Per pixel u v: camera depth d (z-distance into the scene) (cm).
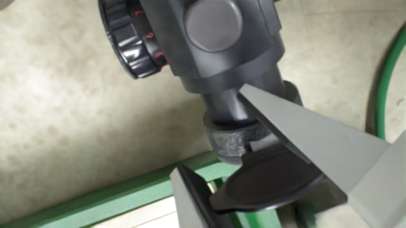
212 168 17.9
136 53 14.4
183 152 20.9
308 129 10.7
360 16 19.3
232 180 13.9
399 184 7.8
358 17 19.3
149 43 14.4
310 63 19.8
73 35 18.6
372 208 7.9
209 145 20.9
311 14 19.1
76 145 20.3
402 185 7.7
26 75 19.0
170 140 20.6
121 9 14.1
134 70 14.8
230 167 17.9
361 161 9.0
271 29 14.5
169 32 13.8
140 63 14.6
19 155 20.3
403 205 7.6
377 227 7.7
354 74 20.2
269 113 12.3
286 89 16.6
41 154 20.3
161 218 20.8
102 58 19.0
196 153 21.0
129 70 14.9
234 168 18.0
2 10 18.0
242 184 13.4
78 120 19.9
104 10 14.4
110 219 20.7
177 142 20.7
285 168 13.3
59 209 20.4
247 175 13.9
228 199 12.8
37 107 19.5
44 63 18.9
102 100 19.7
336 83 20.3
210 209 12.5
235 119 15.7
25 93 19.3
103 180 21.1
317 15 19.1
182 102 20.0
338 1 19.0
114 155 20.6
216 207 12.7
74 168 20.7
